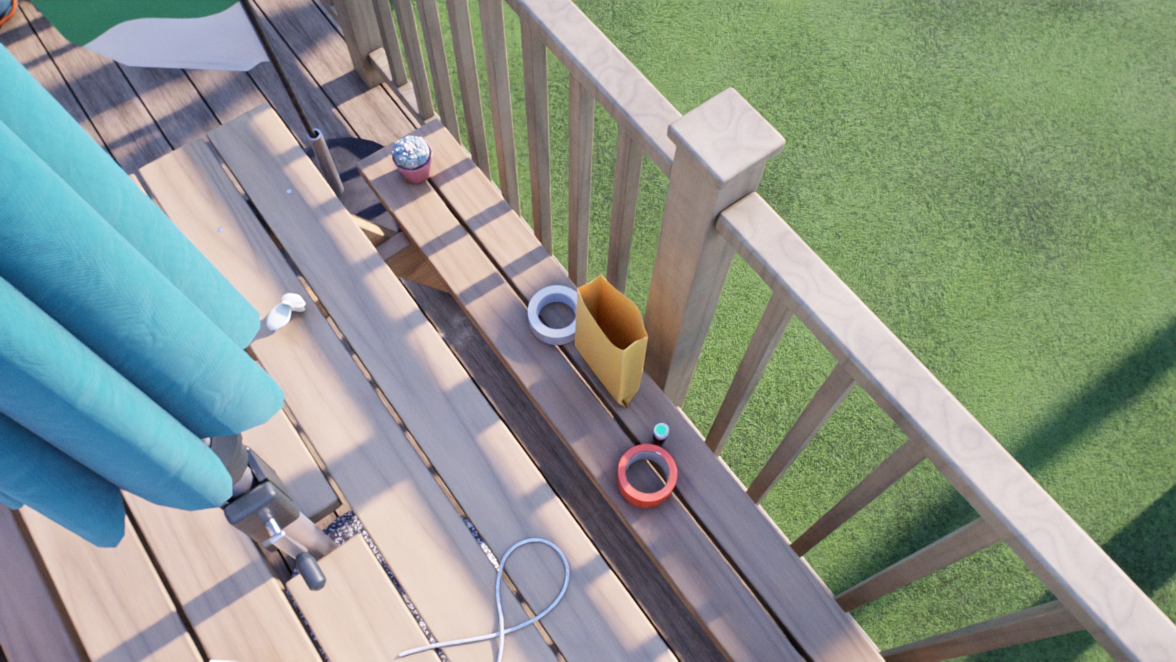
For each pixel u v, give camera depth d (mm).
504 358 1741
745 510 1619
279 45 2633
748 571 1574
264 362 1419
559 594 1273
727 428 1739
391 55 2290
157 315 583
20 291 496
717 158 1141
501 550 1298
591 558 1295
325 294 1471
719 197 1192
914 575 1387
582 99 1454
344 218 1534
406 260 1933
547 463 2105
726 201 1220
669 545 1591
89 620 1251
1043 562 1036
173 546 1295
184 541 1299
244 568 1283
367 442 1365
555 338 1726
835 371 1236
